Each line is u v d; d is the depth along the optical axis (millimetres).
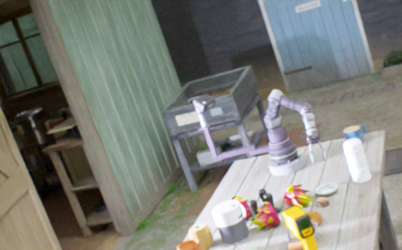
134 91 5609
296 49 7557
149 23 6222
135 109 5553
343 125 5892
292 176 2903
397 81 6698
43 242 3838
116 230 5245
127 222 5010
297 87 7716
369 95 6557
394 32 7144
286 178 2904
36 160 6655
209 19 7778
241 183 3043
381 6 7079
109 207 5126
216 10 7703
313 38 7447
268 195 2550
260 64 7764
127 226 5024
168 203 5464
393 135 5196
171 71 6419
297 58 7591
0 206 3437
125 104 5375
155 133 5809
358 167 2553
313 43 7468
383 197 3019
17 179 3715
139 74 5774
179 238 4650
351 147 2533
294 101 2744
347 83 7322
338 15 7263
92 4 5255
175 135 5356
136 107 5569
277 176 2968
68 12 4850
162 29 8008
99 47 5207
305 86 7681
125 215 4993
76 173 6438
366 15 7174
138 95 5663
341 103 6615
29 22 8383
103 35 5314
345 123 5929
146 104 5743
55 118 6385
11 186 3621
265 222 2435
